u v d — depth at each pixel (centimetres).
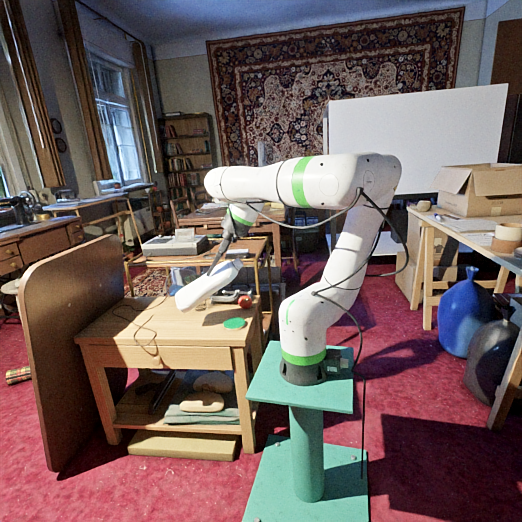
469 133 249.5
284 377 96.0
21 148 299.1
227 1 434.0
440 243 234.4
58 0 327.4
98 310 139.1
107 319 137.3
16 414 164.1
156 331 124.4
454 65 506.4
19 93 274.1
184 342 118.2
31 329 103.6
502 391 125.2
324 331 92.1
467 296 171.9
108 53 417.5
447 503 108.7
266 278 221.6
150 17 463.8
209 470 126.8
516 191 166.3
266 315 203.5
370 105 251.8
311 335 89.0
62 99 351.1
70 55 343.2
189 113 551.7
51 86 336.5
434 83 517.1
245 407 125.1
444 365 176.5
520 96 322.5
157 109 572.9
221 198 100.3
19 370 187.4
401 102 248.5
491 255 119.6
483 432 134.2
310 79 538.4
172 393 153.3
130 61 467.8
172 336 120.0
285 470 123.1
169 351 120.3
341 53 520.7
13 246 223.5
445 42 498.6
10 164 288.1
